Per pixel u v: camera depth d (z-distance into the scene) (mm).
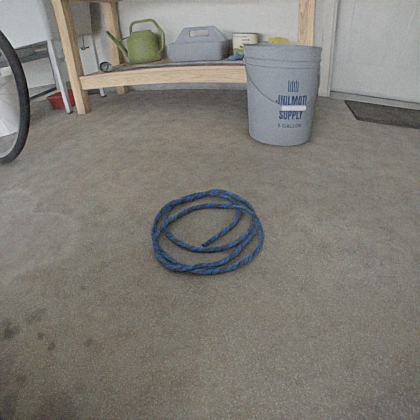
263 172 851
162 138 1143
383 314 418
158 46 1668
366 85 1631
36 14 1316
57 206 778
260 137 1035
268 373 367
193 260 572
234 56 1337
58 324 452
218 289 507
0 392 348
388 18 1354
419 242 546
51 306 486
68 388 356
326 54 1482
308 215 664
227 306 475
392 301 435
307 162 891
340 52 1570
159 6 1623
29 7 1300
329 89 1620
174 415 326
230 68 1239
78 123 1486
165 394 352
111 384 364
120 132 1260
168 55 1833
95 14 1770
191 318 460
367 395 317
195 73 1315
